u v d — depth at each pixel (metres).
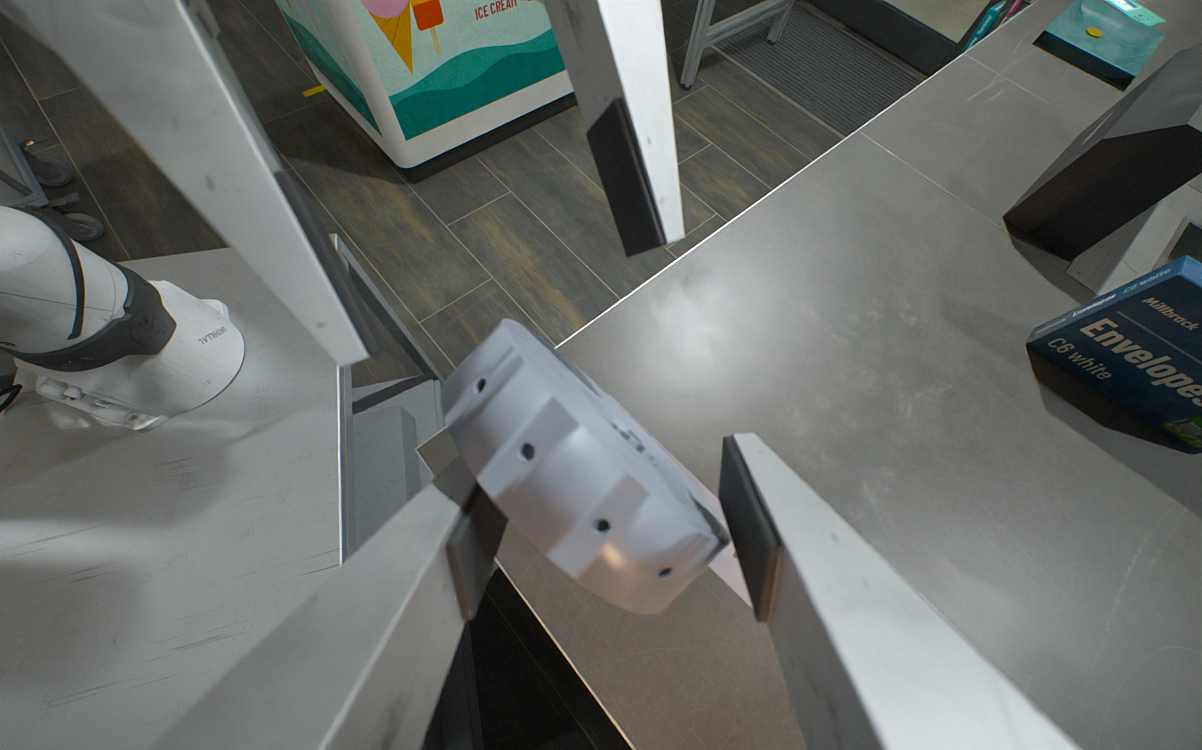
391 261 1.493
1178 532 0.365
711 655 0.298
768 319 0.420
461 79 1.447
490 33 1.402
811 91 2.114
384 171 1.662
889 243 0.477
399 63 1.282
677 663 0.294
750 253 0.453
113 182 1.530
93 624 0.421
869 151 0.540
